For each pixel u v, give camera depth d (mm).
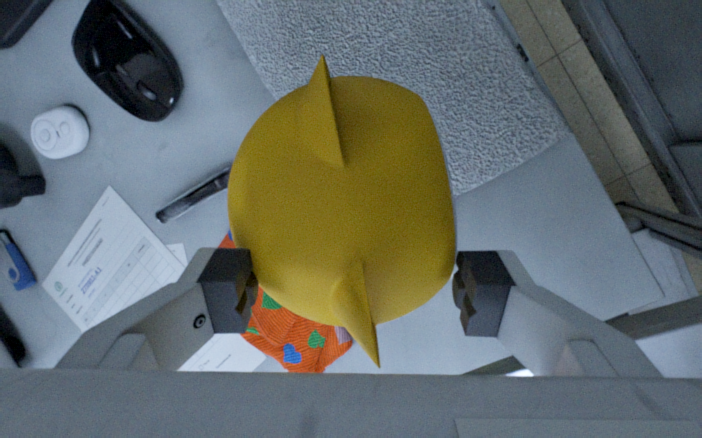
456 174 243
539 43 780
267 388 54
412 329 277
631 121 749
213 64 281
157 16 286
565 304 80
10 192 313
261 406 51
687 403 51
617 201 795
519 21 782
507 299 89
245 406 51
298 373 57
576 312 77
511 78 226
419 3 230
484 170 238
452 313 267
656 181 770
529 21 778
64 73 318
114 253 338
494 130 232
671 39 552
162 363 83
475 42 227
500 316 91
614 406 51
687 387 54
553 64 780
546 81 789
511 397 52
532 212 241
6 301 390
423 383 55
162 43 289
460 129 238
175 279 325
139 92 278
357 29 244
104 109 314
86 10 284
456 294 104
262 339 296
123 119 311
